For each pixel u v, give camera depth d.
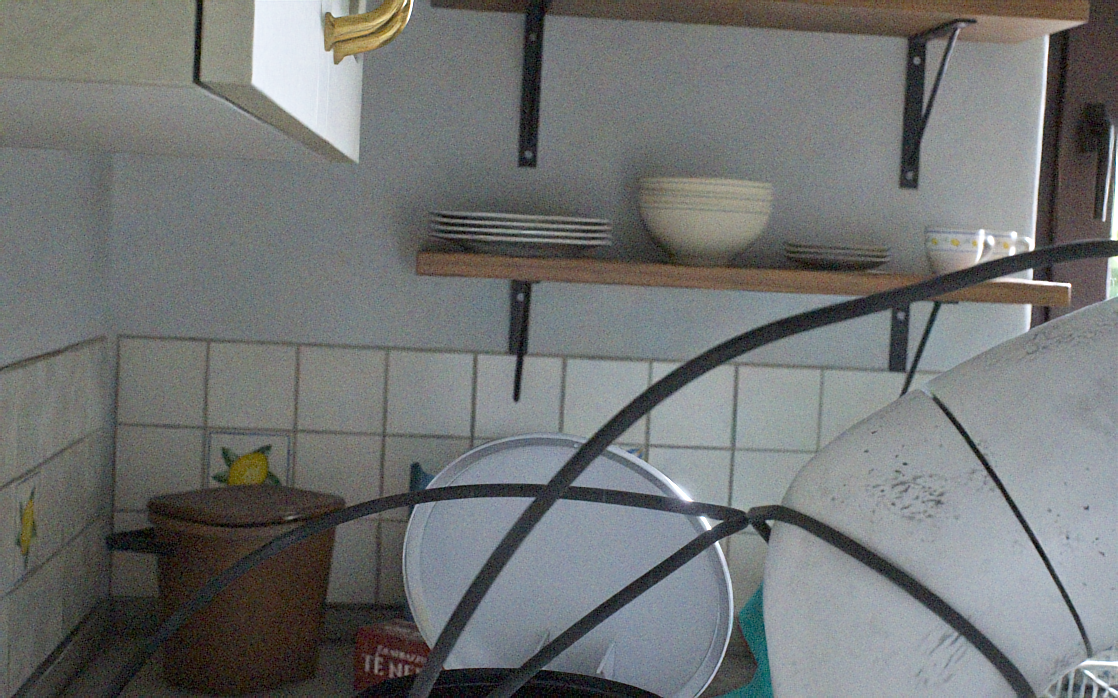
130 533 1.779
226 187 1.921
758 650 1.846
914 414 0.572
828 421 1.994
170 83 0.565
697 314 1.981
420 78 1.935
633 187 1.965
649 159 1.964
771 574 0.574
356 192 1.936
